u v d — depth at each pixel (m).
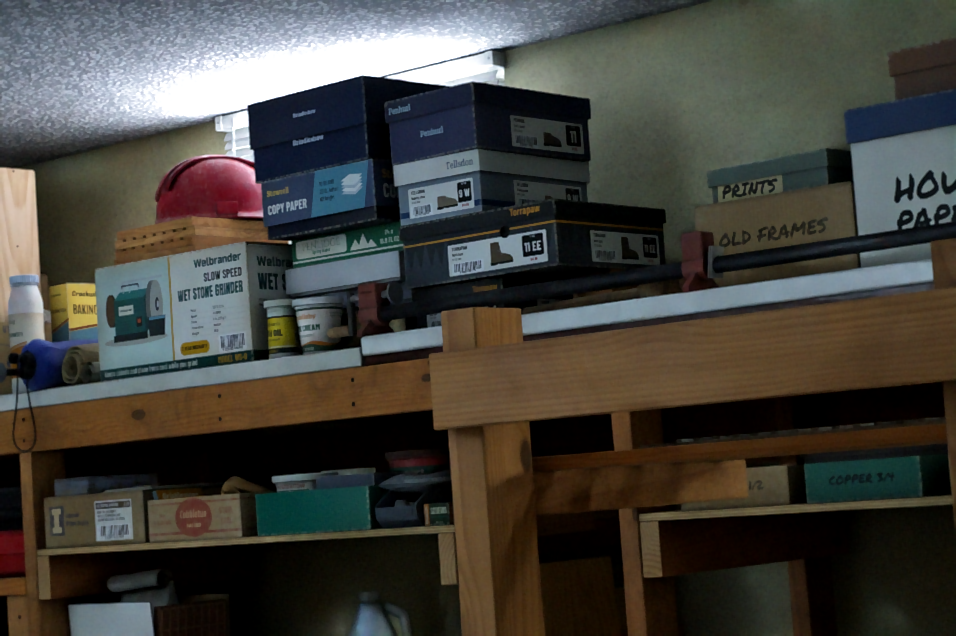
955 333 1.497
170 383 4.157
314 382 3.902
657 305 3.421
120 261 4.347
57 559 4.395
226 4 3.857
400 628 4.590
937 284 1.527
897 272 3.147
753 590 4.022
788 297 3.265
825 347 1.563
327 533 3.877
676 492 2.005
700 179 4.115
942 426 1.611
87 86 4.497
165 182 4.353
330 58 4.385
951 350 1.498
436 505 3.739
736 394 1.612
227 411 4.047
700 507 3.387
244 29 4.067
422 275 3.872
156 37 4.083
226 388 4.050
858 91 3.897
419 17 4.069
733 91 4.070
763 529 3.637
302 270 4.090
